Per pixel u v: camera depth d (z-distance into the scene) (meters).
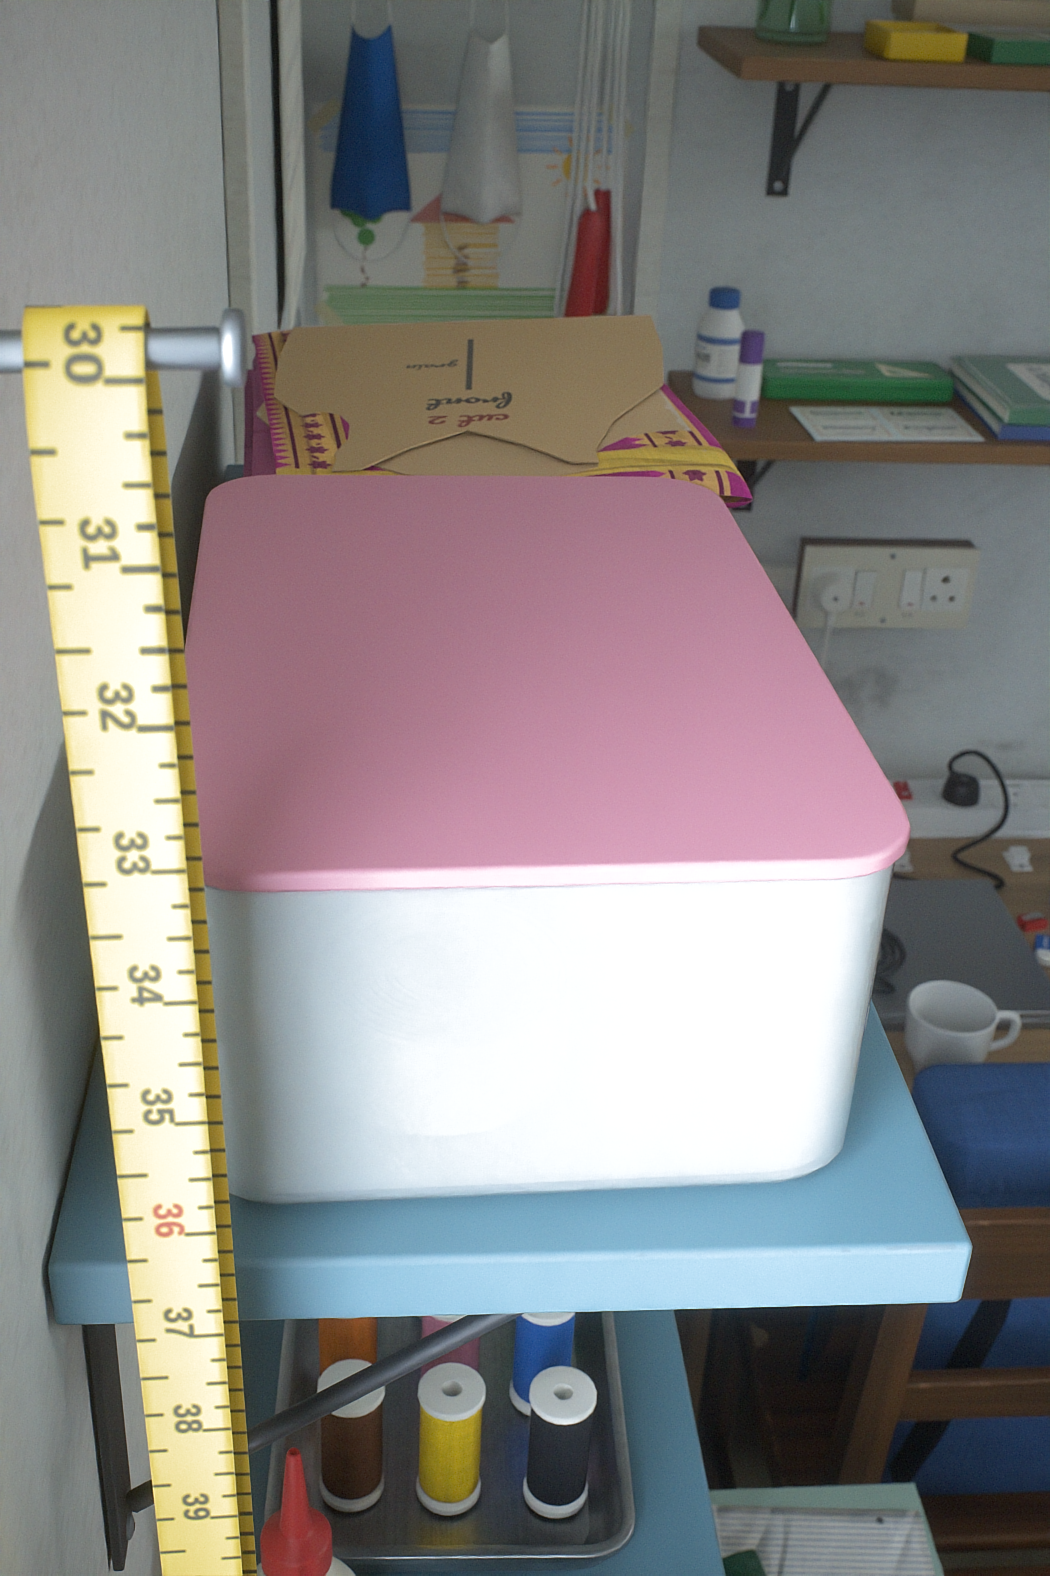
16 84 0.332
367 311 1.685
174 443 0.596
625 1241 0.373
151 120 0.533
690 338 1.724
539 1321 0.669
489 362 0.675
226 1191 0.324
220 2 0.750
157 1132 0.294
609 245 1.650
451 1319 0.668
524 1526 0.653
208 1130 0.316
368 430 0.611
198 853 0.287
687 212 1.663
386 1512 0.656
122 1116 0.292
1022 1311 1.383
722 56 1.470
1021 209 1.686
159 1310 0.315
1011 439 1.589
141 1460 0.517
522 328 0.713
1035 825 1.878
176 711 0.274
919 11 1.492
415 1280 0.369
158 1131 0.294
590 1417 0.638
